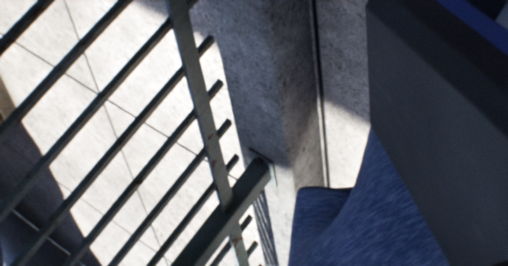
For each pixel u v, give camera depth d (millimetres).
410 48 92
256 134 1976
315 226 720
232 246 2105
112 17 1353
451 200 91
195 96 1659
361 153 2008
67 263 1544
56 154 1377
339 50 1774
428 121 92
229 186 1946
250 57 1750
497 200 79
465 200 87
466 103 81
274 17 1632
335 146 2065
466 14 92
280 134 1904
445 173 90
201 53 1623
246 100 1892
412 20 94
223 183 1914
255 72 1780
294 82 1826
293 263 699
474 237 86
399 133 102
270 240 2379
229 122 1834
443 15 93
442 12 93
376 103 108
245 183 2023
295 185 2071
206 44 1627
